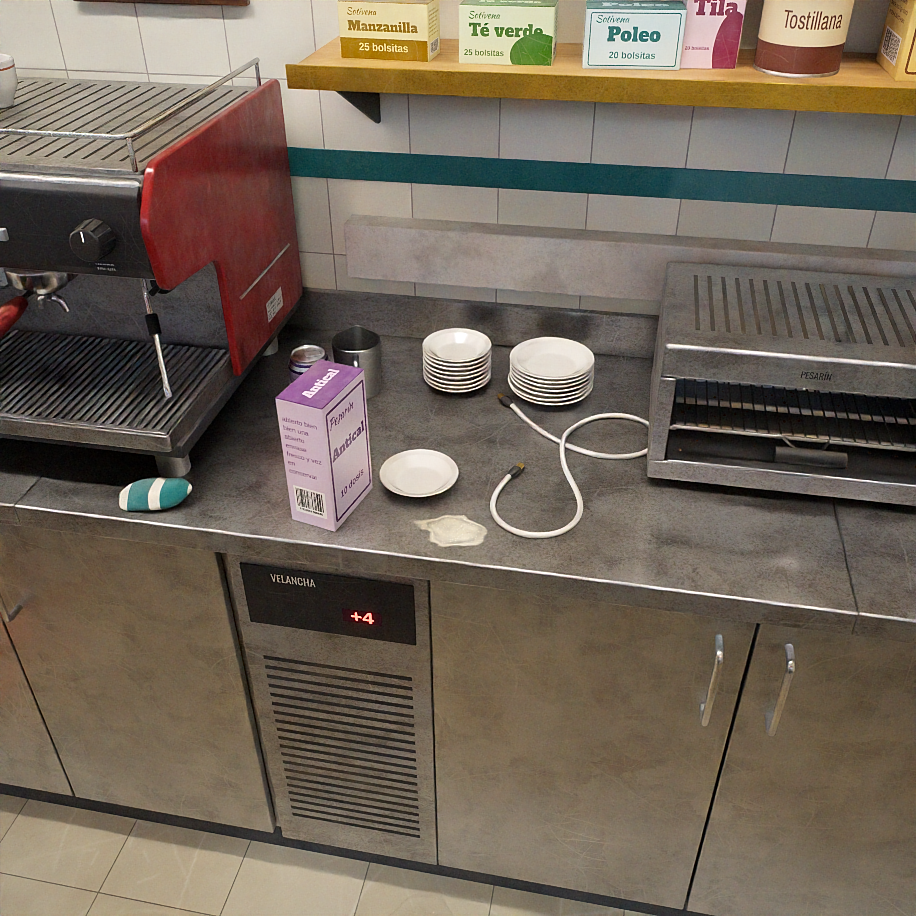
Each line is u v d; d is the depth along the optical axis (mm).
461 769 1507
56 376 1434
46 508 1306
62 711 1640
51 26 1528
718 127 1413
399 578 1285
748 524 1264
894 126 1364
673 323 1248
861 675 1219
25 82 1493
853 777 1334
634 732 1372
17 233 1165
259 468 1381
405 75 1223
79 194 1119
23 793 1934
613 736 1386
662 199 1493
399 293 1685
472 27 1246
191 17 1475
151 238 1126
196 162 1217
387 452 1412
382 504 1307
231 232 1347
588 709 1363
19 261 1187
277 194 1505
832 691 1245
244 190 1376
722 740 1344
